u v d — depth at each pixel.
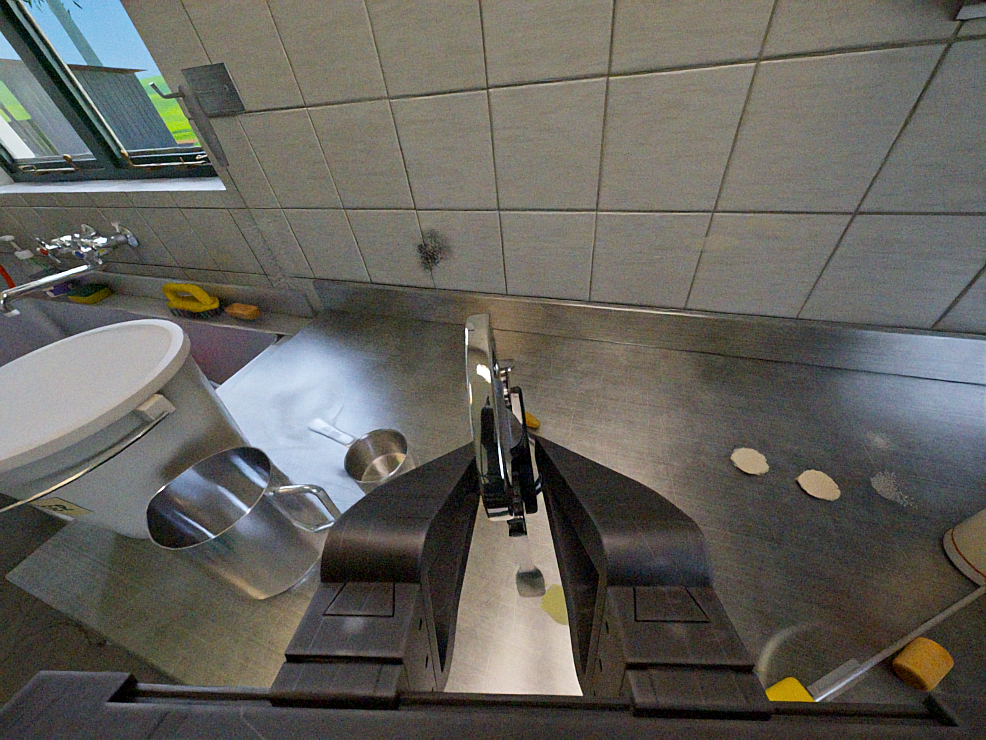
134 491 0.380
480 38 0.431
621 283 0.580
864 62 0.350
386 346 0.692
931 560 0.342
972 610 0.311
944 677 0.283
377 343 0.702
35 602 1.290
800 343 0.526
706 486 0.419
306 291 0.843
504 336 0.677
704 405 0.507
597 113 0.443
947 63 0.334
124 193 0.820
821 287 0.492
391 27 0.452
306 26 0.481
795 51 0.359
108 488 0.362
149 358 0.387
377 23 0.454
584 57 0.413
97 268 0.920
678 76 0.398
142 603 0.385
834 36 0.345
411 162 0.558
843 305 0.498
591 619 0.090
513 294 0.662
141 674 1.096
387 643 0.057
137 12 0.540
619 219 0.517
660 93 0.412
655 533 0.067
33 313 1.193
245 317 0.873
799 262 0.480
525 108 0.464
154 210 0.825
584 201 0.516
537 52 0.423
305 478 0.484
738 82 0.386
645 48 0.392
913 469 0.409
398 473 0.426
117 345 0.414
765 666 0.298
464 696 0.054
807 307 0.514
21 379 0.381
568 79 0.431
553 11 0.395
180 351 0.392
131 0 0.532
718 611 0.061
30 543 1.468
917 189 0.397
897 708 0.052
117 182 0.914
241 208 0.737
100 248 0.862
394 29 0.453
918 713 0.051
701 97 0.403
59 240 0.901
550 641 0.325
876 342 0.491
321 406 0.585
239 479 0.399
